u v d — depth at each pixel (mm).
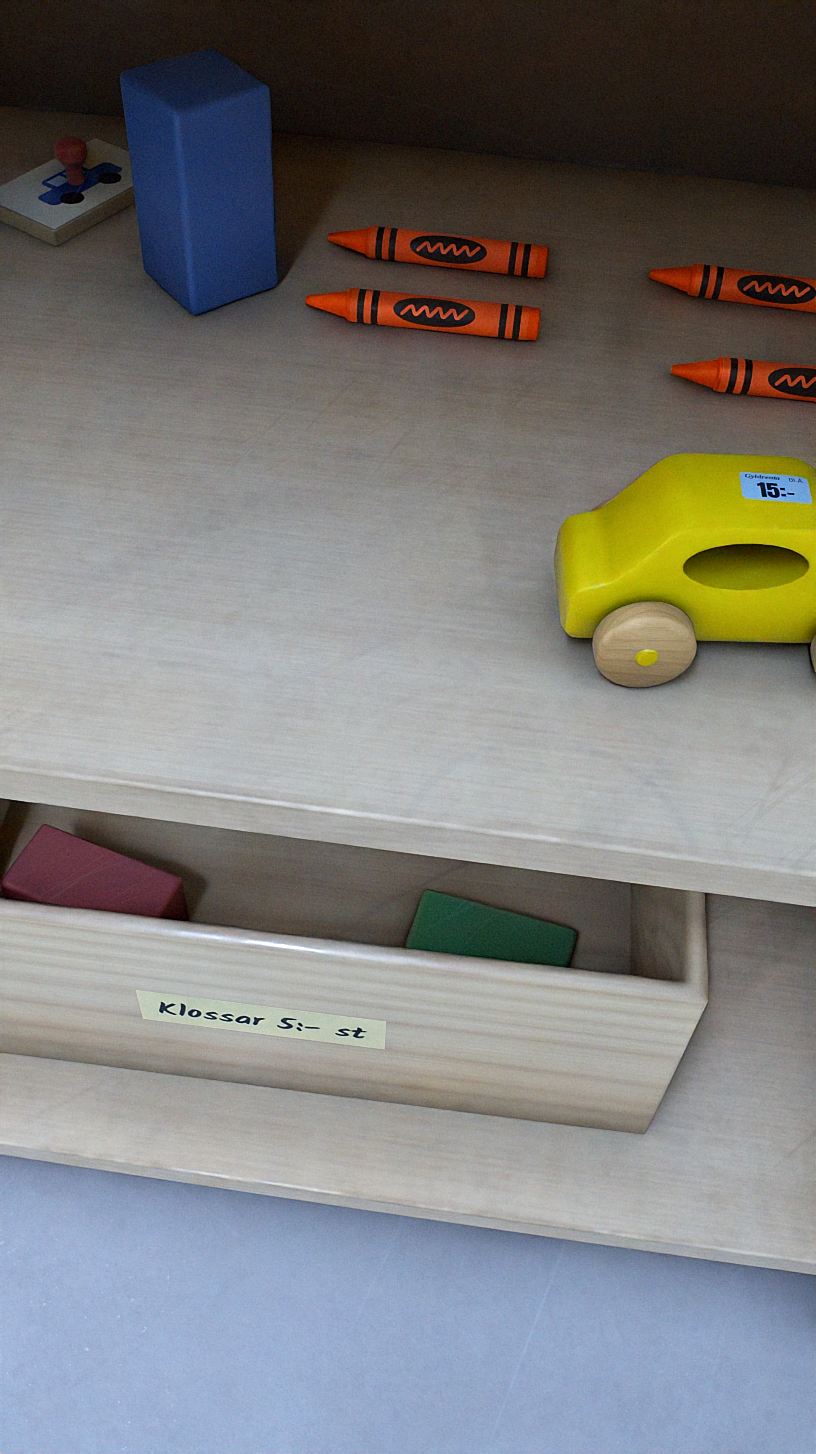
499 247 573
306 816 389
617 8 597
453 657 428
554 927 708
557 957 696
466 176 642
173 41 636
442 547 463
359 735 404
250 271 552
